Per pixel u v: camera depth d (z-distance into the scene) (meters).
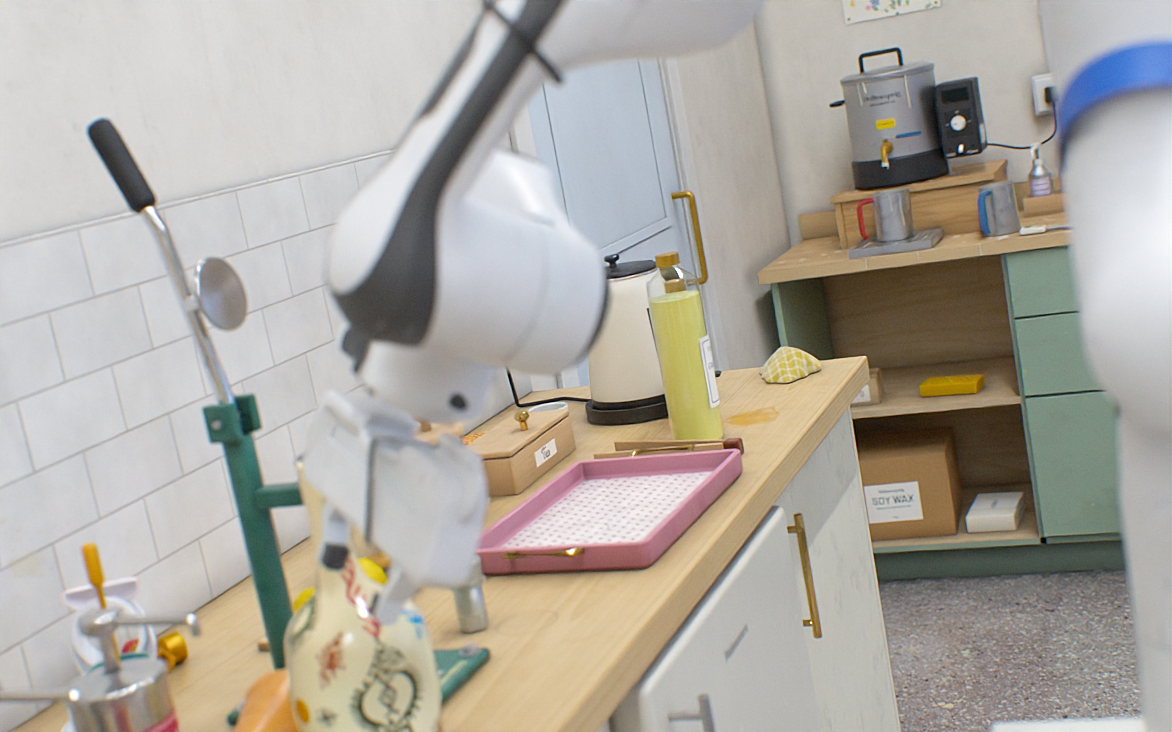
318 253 2.085
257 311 1.942
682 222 3.538
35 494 1.556
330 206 2.126
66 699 1.048
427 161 0.880
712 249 3.711
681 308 2.027
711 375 2.059
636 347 2.276
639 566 1.612
